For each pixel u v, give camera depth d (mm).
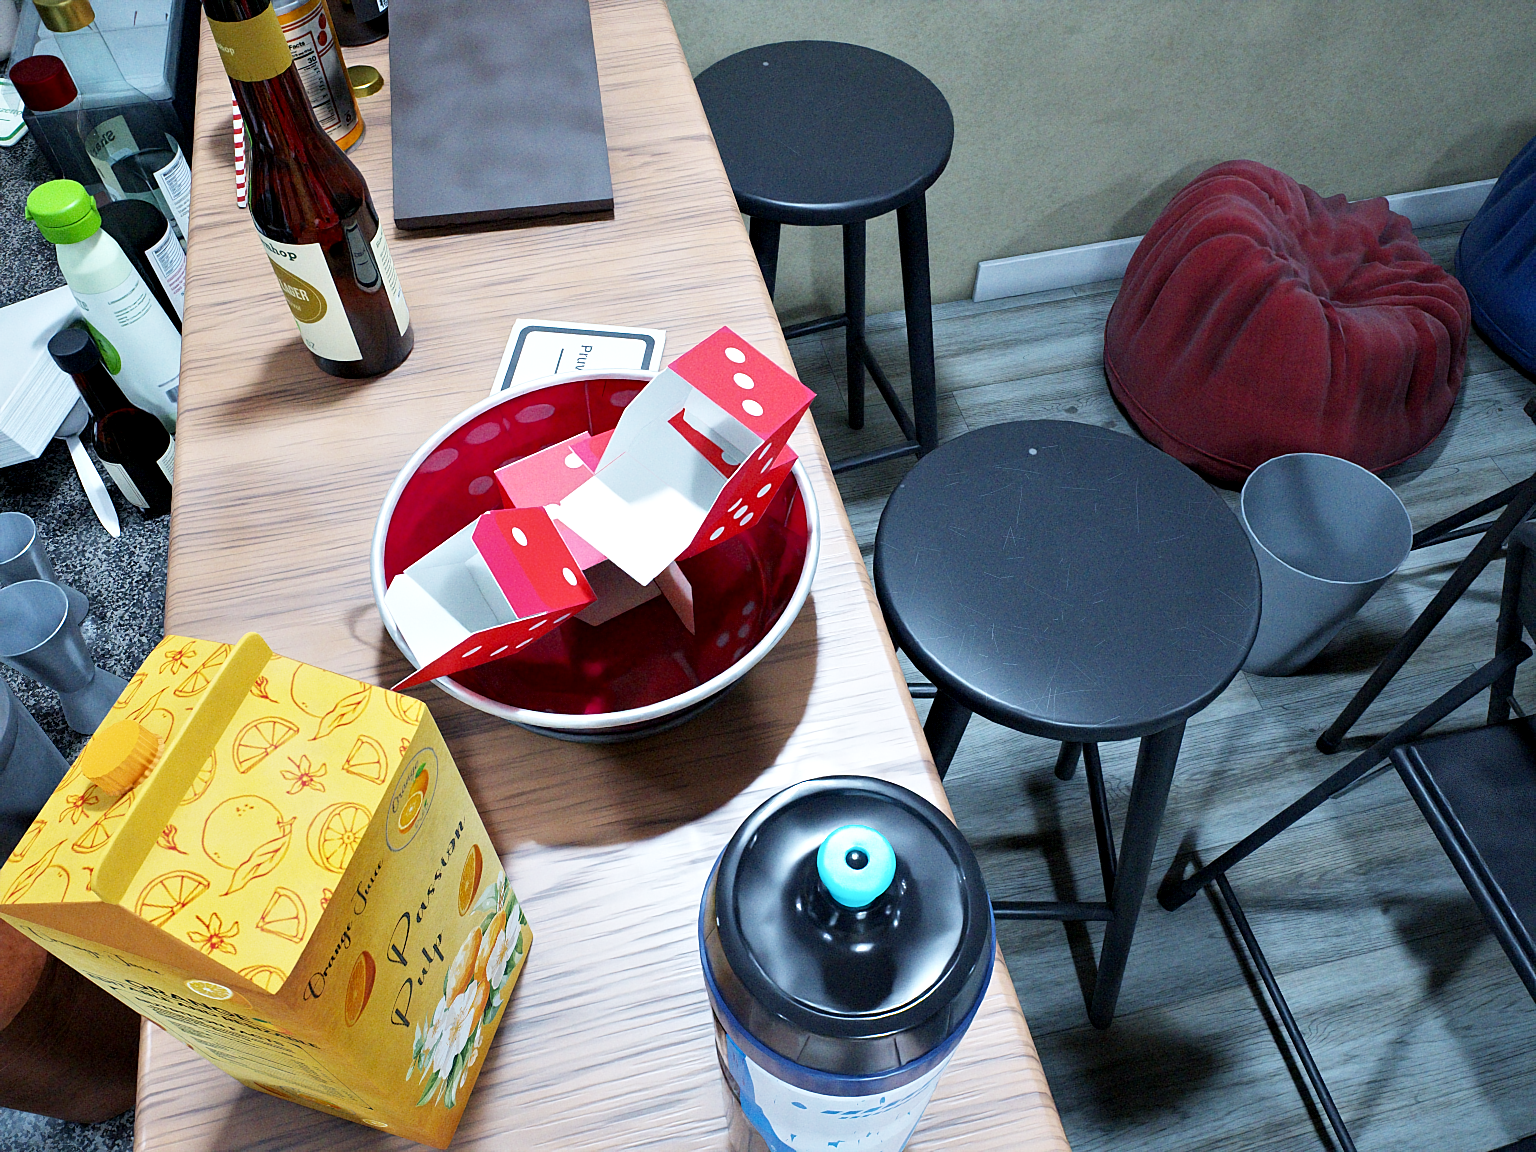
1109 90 2002
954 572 1011
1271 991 1444
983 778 1731
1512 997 1552
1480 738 1259
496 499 633
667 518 509
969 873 286
